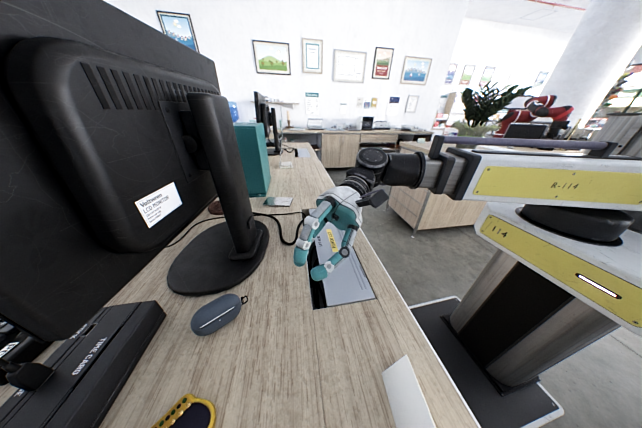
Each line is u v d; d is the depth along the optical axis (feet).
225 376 0.695
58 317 0.488
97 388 0.576
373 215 7.629
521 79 23.180
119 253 0.647
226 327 0.851
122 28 0.652
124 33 0.659
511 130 6.505
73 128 0.443
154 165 0.670
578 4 16.138
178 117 0.787
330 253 1.317
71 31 0.511
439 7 11.156
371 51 11.640
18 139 0.419
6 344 0.708
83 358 0.629
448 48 12.377
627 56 9.724
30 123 0.420
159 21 9.257
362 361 0.749
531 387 2.296
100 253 0.587
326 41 10.960
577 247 1.086
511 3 16.276
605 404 2.733
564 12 17.408
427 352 0.783
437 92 13.728
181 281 1.023
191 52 1.041
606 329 1.509
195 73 1.080
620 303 0.942
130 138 0.578
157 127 0.682
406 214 6.586
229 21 9.763
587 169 0.996
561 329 1.684
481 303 2.385
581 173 1.006
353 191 1.001
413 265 5.155
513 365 2.100
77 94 0.444
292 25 10.314
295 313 0.919
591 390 2.871
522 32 20.462
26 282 0.432
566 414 2.630
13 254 0.413
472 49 20.379
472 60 20.962
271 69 11.120
